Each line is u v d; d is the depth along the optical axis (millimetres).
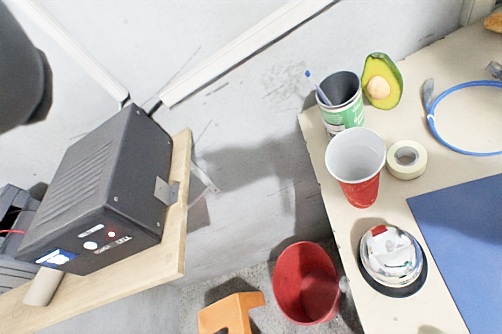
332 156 352
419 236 333
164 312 1236
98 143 442
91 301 435
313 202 872
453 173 349
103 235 363
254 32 406
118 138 408
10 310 551
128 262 436
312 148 492
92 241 372
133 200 380
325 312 990
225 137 596
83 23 385
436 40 479
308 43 452
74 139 544
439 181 353
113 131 433
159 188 443
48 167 596
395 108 443
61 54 414
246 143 620
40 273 482
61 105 481
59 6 366
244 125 576
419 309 299
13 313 539
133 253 419
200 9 390
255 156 659
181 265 385
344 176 395
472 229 308
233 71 474
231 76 482
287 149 654
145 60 437
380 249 304
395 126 426
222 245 1037
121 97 466
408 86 451
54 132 525
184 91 469
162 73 459
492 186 320
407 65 474
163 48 426
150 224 397
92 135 477
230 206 823
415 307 301
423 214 341
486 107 371
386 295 314
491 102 371
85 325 887
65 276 512
